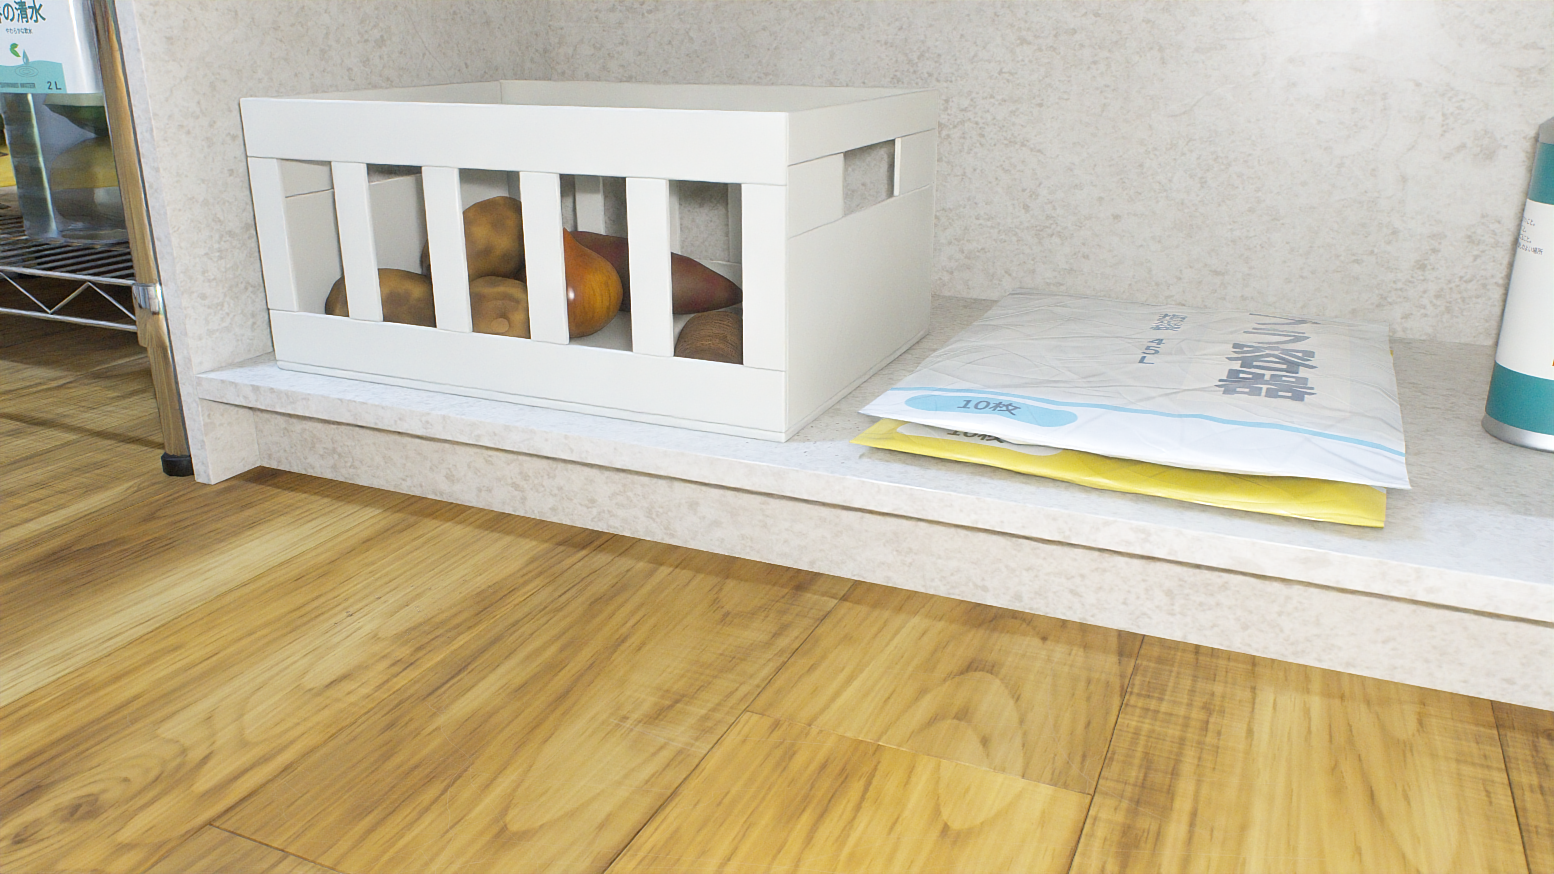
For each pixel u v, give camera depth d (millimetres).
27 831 445
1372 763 485
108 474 801
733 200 881
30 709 525
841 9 939
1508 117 778
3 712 522
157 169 716
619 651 574
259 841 440
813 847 437
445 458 745
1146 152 878
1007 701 531
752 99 851
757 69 982
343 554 680
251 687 543
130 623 601
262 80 775
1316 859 429
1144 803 461
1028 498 557
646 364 650
